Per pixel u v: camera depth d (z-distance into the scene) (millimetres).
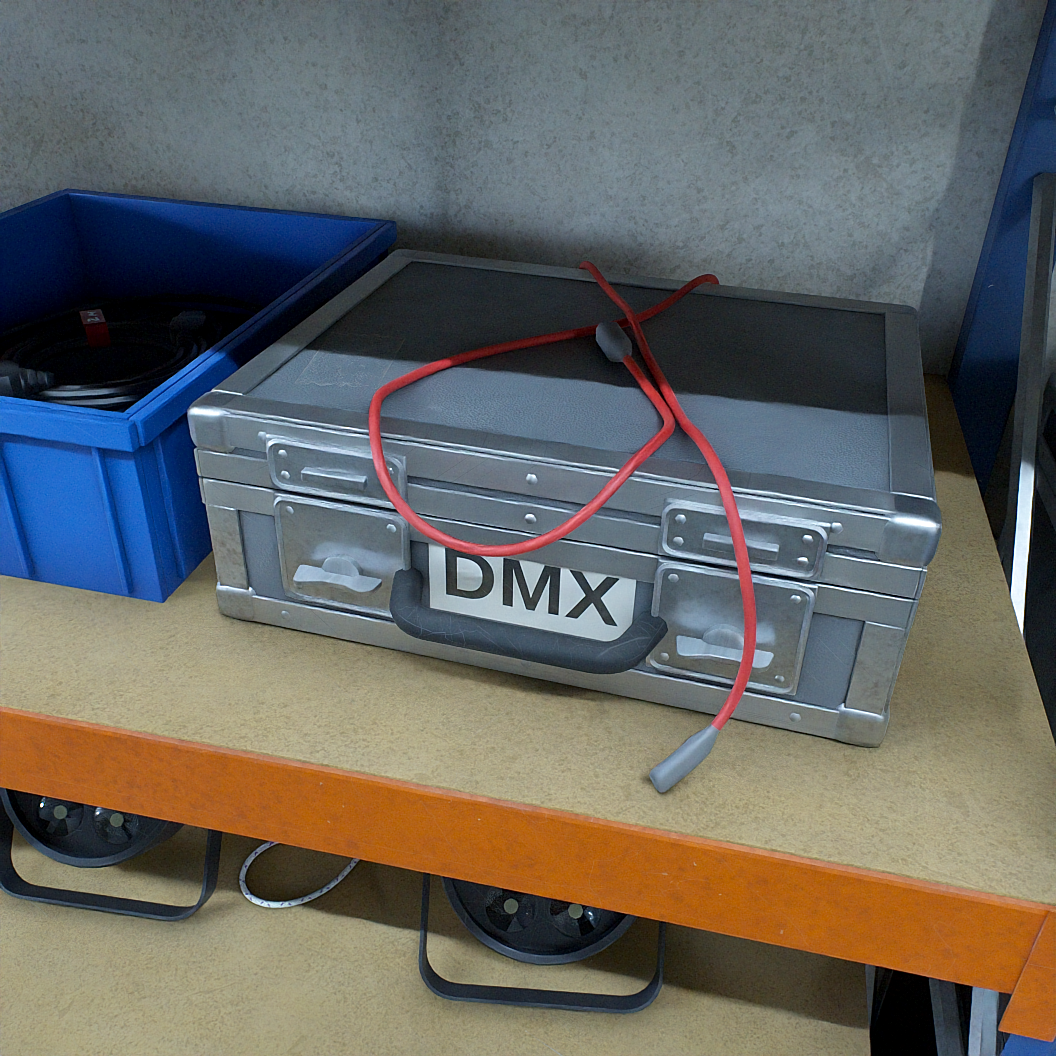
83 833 903
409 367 576
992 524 1000
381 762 502
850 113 843
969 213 862
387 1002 873
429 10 874
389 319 638
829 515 457
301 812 518
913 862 458
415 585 526
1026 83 792
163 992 876
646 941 929
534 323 639
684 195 905
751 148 873
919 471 482
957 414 901
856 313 668
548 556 510
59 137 1008
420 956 861
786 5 814
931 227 874
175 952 908
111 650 569
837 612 481
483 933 824
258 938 922
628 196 916
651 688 534
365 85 918
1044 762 513
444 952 914
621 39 853
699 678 525
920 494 464
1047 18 759
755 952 922
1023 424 740
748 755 512
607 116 886
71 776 544
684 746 487
